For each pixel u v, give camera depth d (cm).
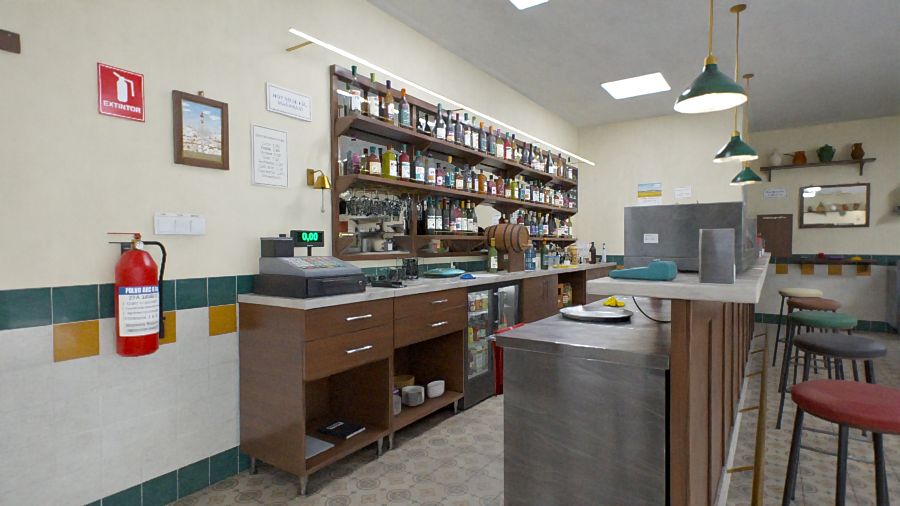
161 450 218.1
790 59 437.4
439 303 305.3
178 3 222.5
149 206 212.7
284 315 225.3
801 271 686.5
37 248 181.3
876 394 140.9
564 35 381.8
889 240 634.3
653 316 199.6
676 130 605.7
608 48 407.8
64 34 187.7
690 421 127.4
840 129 659.5
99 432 198.3
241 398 246.9
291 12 273.7
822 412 138.4
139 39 209.1
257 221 256.7
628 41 394.2
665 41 395.0
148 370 213.0
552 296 463.5
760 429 251.6
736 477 244.6
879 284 640.5
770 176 702.0
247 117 251.4
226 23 241.6
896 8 346.4
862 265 649.6
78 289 191.6
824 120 656.4
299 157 279.0
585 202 673.8
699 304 139.3
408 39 360.8
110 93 199.5
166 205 218.6
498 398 367.1
